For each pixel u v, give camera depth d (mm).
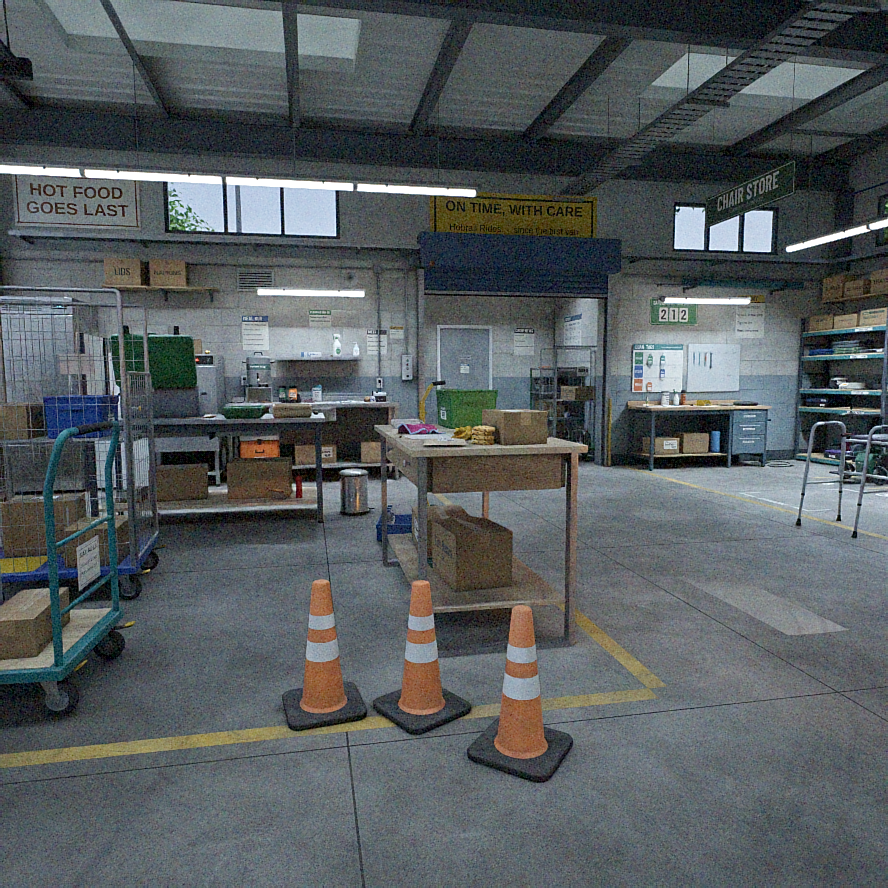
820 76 6904
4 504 3599
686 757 2023
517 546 4587
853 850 1622
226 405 7153
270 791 1865
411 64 6330
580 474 8037
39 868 1574
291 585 3738
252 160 7688
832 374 9245
